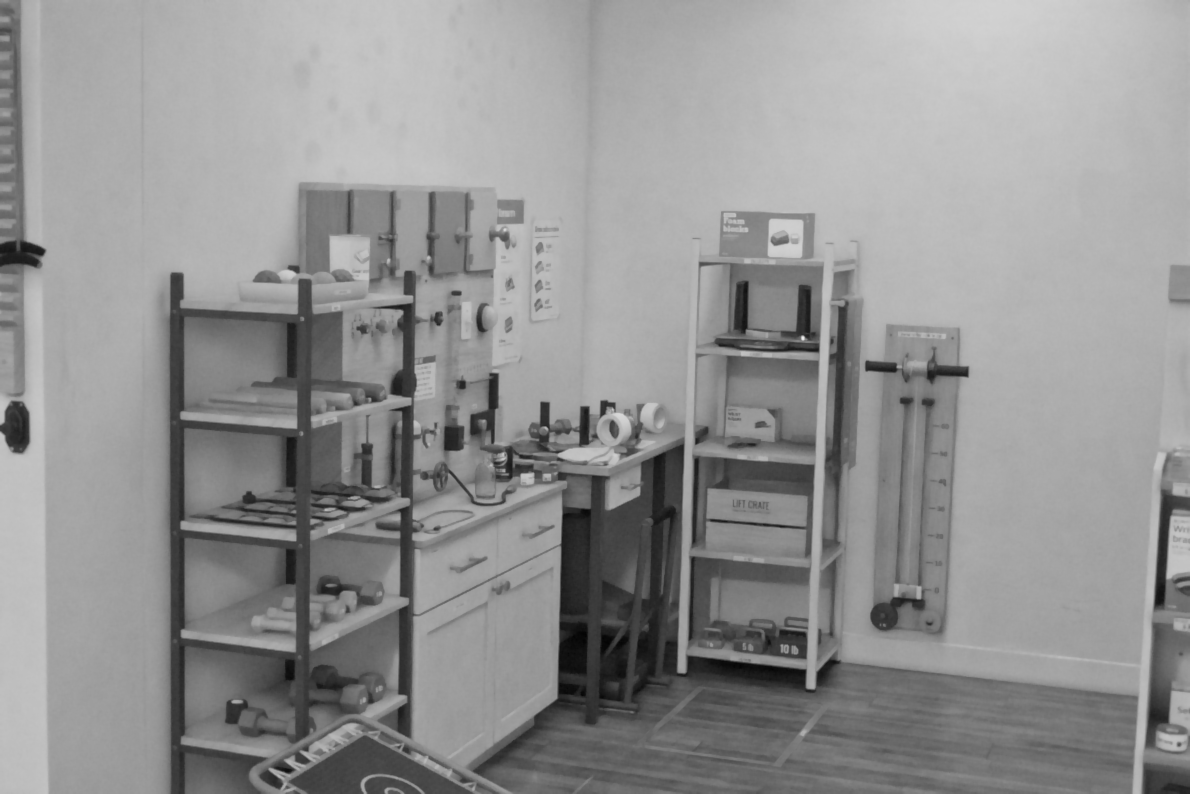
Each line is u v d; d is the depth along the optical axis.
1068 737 5.614
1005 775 5.225
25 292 3.616
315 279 4.083
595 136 6.588
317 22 4.603
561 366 6.478
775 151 6.357
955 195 6.151
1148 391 5.994
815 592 6.002
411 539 4.481
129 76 3.838
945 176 6.157
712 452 6.074
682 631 6.184
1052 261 6.060
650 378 6.610
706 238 6.479
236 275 4.306
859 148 6.251
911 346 6.224
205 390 4.207
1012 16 6.024
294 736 4.072
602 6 6.527
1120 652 6.115
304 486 3.939
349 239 4.296
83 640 3.812
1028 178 6.060
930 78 6.140
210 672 4.311
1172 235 5.916
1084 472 6.095
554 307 6.359
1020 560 6.202
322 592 4.362
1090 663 6.141
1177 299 4.017
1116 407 6.036
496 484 5.405
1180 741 3.873
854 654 6.431
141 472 3.978
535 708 5.399
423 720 4.620
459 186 5.196
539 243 6.179
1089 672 6.145
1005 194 6.092
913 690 6.106
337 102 4.733
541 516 5.341
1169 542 3.843
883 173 6.230
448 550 4.701
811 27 6.266
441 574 4.668
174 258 4.047
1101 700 6.044
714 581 6.557
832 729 5.633
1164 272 5.937
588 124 6.583
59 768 3.760
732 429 6.415
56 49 3.595
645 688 6.044
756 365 6.463
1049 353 6.095
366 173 4.919
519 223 5.994
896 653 6.376
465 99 5.518
